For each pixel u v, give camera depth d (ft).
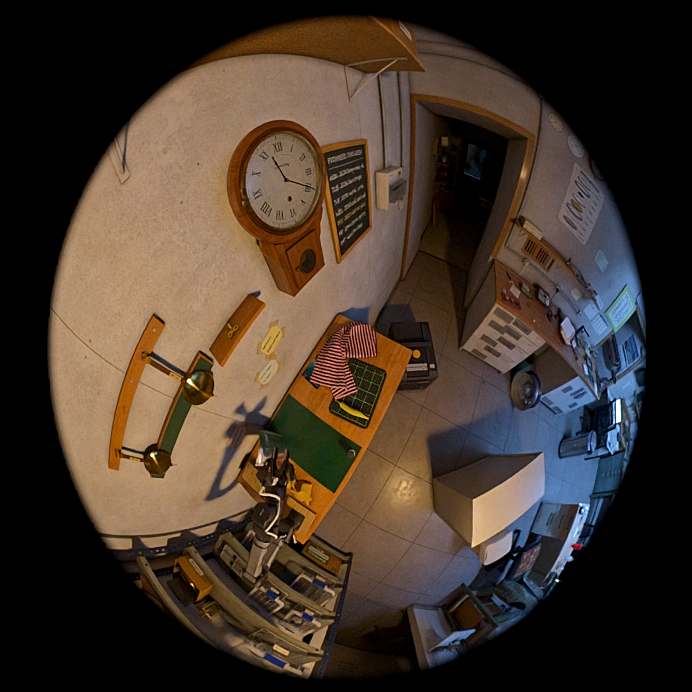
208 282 1.139
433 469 4.325
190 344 1.166
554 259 2.157
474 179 9.536
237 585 1.113
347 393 2.846
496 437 4.233
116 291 0.367
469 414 4.823
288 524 1.646
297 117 0.820
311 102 0.751
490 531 1.507
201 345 1.286
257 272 1.585
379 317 6.880
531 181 1.347
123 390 0.516
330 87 0.675
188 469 1.332
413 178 3.728
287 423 2.757
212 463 1.756
